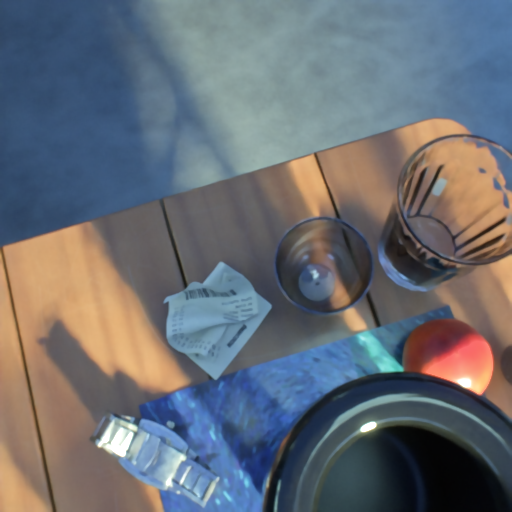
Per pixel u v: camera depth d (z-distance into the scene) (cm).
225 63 137.4
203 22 140.5
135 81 136.3
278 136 132.2
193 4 141.9
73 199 128.5
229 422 41.4
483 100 134.2
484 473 26.7
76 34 139.9
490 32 139.1
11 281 44.4
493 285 44.0
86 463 40.8
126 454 39.3
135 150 131.6
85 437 41.3
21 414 41.7
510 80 135.5
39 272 44.5
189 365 42.6
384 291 43.9
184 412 41.6
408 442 40.3
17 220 127.3
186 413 41.6
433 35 139.0
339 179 46.4
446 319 40.0
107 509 40.0
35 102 135.1
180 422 41.4
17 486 40.4
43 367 42.6
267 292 44.0
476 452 25.9
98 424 38.7
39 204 128.3
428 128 47.5
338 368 42.3
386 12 140.8
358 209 45.7
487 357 38.2
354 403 26.1
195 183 129.3
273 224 45.4
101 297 44.0
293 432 26.3
